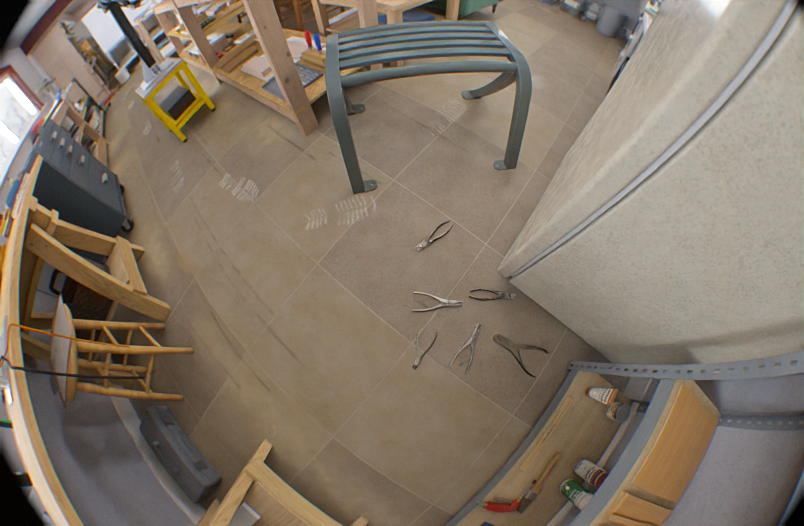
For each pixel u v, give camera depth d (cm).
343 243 99.6
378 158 111.9
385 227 101.6
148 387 58.6
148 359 80.8
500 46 79.4
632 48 112.1
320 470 72.4
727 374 20.9
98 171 78.5
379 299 93.1
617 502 26.2
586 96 132.0
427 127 117.7
